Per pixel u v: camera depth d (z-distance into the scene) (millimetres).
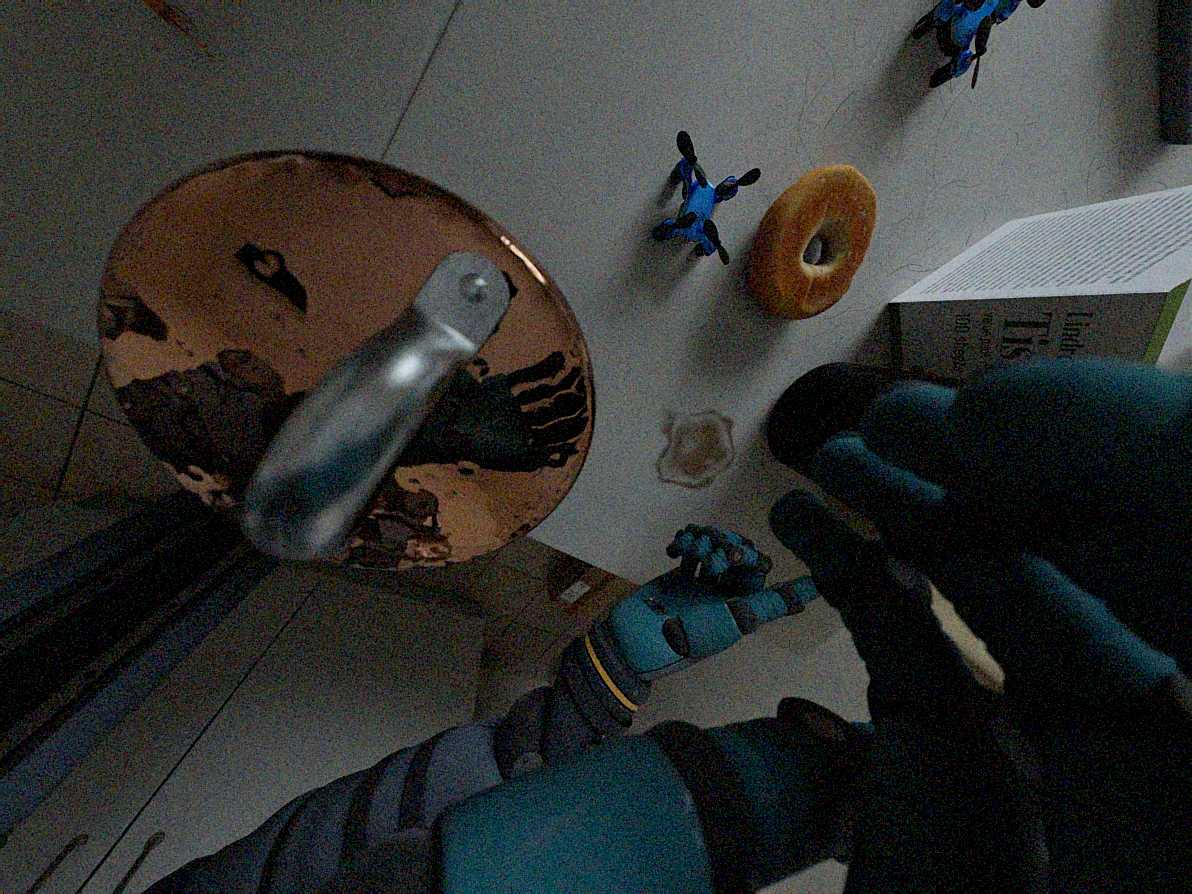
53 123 125
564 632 1525
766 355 243
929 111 193
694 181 182
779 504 70
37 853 445
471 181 160
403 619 1029
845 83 177
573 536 280
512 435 75
